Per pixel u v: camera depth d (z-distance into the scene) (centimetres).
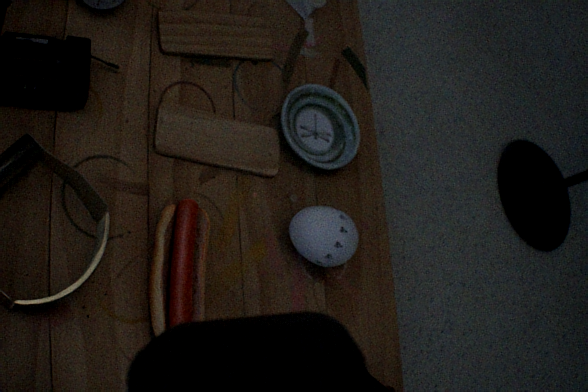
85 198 50.3
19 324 45.7
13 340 45.0
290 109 64.5
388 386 60.1
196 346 11.4
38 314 46.8
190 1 63.6
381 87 182.9
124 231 52.9
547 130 223.8
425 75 195.0
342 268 63.6
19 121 50.5
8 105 50.3
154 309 49.5
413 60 194.2
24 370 44.8
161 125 56.8
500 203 196.1
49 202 50.0
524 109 219.4
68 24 55.5
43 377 45.4
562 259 206.2
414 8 203.1
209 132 59.2
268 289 58.6
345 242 57.9
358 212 66.8
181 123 57.9
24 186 49.2
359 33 75.2
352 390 11.4
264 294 58.2
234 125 60.9
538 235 198.8
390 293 65.8
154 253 51.3
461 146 193.9
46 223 49.4
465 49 211.0
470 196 189.3
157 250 51.2
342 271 63.5
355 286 63.8
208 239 53.5
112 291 50.8
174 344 11.4
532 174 205.1
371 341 62.8
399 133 181.0
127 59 57.8
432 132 188.6
